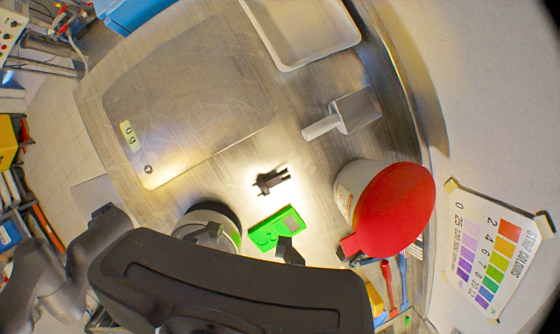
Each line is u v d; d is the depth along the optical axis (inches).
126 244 4.25
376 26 8.14
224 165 12.70
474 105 5.45
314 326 3.10
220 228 6.86
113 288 2.62
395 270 16.41
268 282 4.19
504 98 3.76
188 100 10.63
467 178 7.36
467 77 5.19
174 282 3.72
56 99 38.61
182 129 11.00
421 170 7.94
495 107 4.35
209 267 4.36
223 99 10.76
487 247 6.22
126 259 3.80
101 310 54.92
